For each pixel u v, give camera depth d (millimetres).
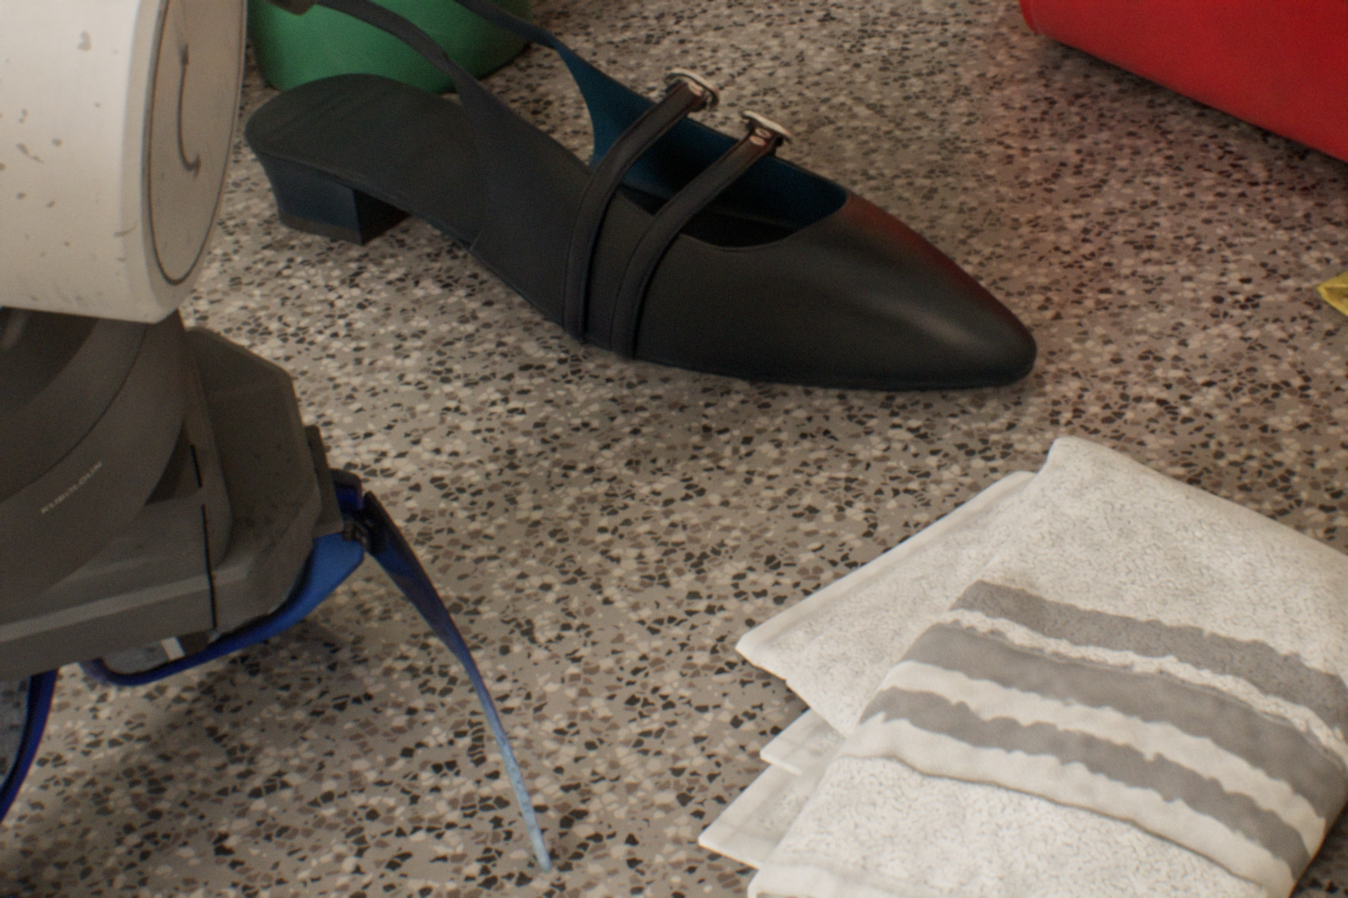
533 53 940
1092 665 580
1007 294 775
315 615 671
